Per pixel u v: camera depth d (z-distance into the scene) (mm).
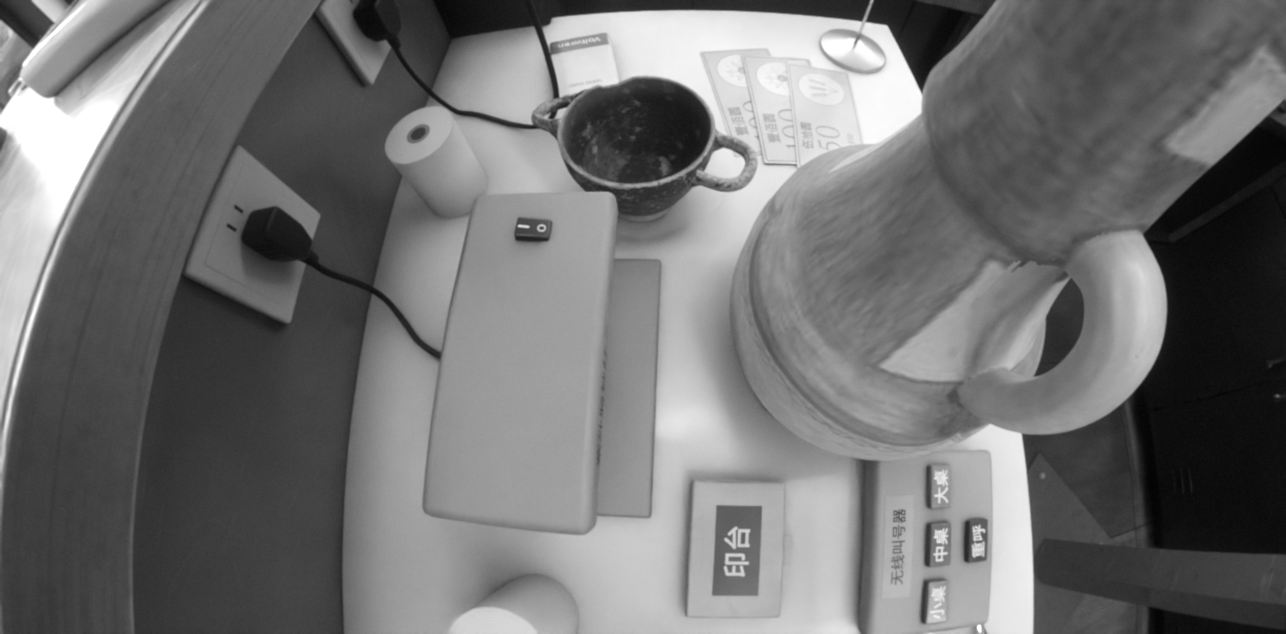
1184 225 956
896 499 256
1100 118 60
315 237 268
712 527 263
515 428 205
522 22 438
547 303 226
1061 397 95
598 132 330
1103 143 62
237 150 182
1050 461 1006
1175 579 474
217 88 68
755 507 266
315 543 245
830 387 172
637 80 304
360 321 325
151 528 126
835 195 163
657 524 279
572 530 191
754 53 419
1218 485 660
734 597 248
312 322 267
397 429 301
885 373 158
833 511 278
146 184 55
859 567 265
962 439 179
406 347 322
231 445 188
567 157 279
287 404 238
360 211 321
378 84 325
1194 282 781
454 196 335
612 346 311
